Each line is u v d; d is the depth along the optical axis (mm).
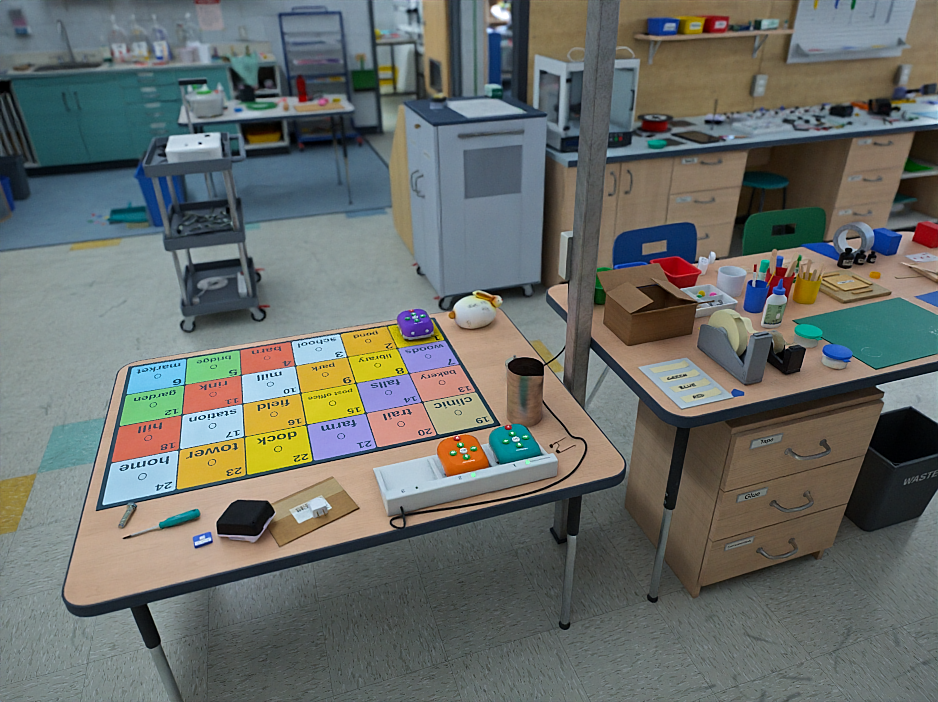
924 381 2891
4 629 1864
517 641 1810
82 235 4609
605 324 1849
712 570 1848
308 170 5995
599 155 1506
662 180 3487
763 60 4069
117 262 4178
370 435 1625
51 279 3962
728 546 1812
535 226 3419
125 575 1264
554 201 3465
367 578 2002
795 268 2054
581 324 1722
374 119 7132
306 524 1368
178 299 3701
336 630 1847
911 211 4464
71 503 2300
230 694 1689
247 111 4758
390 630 1845
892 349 1714
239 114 4654
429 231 3430
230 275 3708
